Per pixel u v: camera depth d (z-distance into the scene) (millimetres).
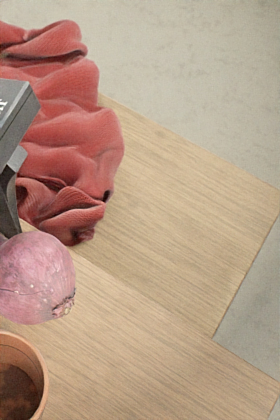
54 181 1009
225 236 996
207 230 1001
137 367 630
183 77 1718
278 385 620
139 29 1800
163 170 1054
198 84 1706
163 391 618
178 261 977
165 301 948
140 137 1085
